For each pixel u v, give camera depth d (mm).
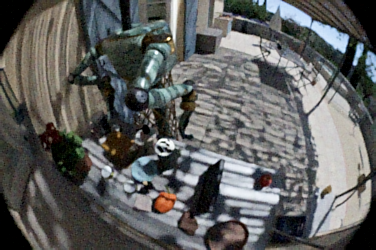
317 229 680
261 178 490
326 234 443
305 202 1039
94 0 446
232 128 1776
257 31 6070
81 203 80
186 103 479
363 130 1710
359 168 941
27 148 76
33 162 79
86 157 487
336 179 1100
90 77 506
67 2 254
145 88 336
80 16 461
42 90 460
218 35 2956
